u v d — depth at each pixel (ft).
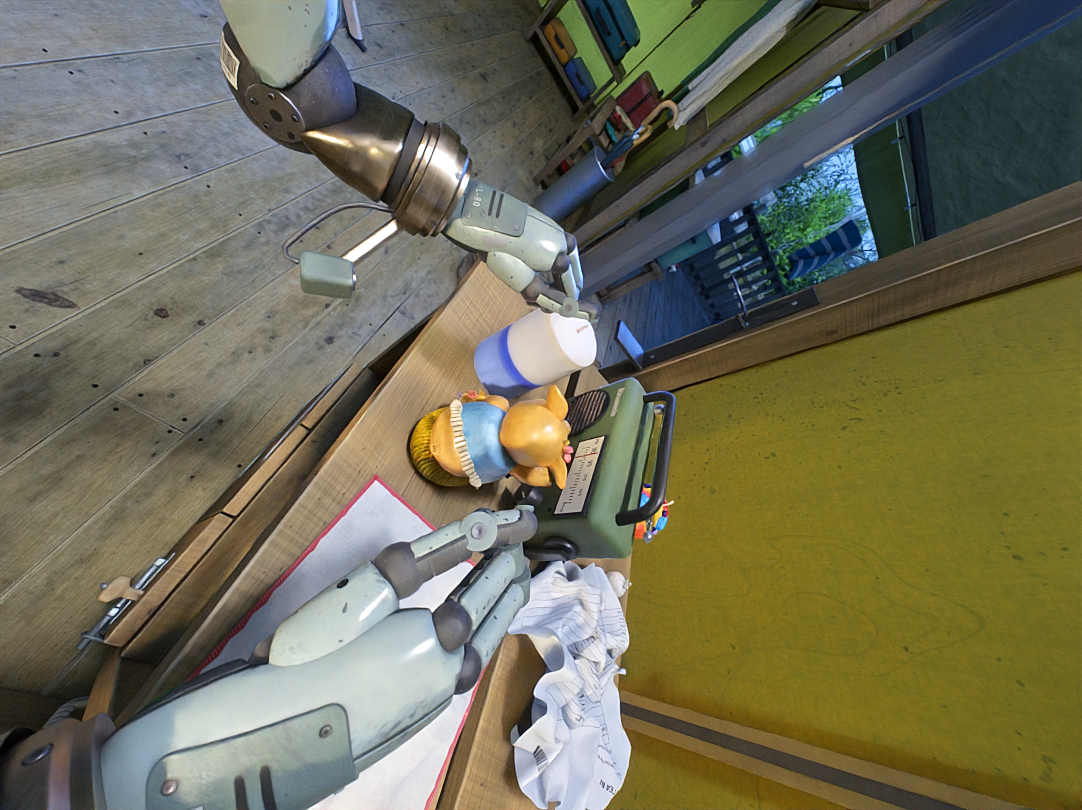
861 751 1.063
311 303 3.378
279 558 0.721
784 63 5.779
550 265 0.779
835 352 1.934
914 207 11.845
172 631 1.386
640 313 9.861
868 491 1.454
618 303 8.894
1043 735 0.900
